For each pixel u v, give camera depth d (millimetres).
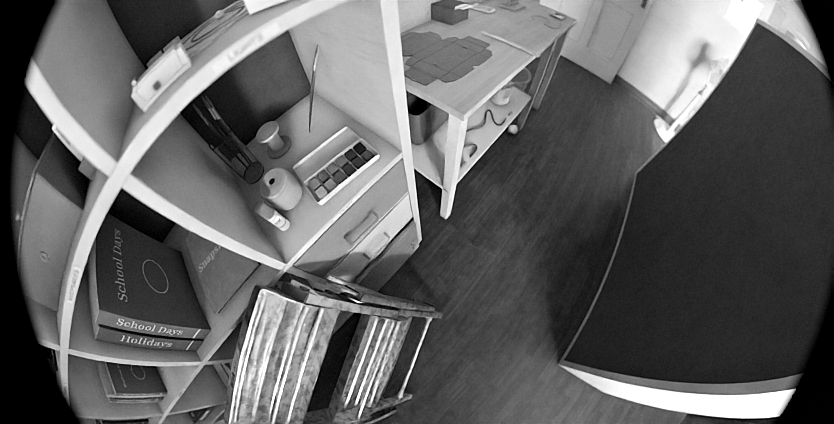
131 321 127
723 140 447
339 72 438
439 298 1032
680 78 1259
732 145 382
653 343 419
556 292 1018
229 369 502
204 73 131
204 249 381
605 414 644
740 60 294
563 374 811
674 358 298
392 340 694
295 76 551
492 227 1194
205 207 236
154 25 164
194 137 353
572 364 741
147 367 186
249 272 366
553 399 751
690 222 548
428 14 799
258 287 338
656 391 287
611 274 972
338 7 282
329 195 451
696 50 939
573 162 1387
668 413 494
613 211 1214
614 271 960
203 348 287
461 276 1080
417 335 951
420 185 1315
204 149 381
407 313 730
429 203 1263
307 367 435
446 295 1038
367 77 384
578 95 1733
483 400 788
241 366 290
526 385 807
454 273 1087
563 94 1724
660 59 1327
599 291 980
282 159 512
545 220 1204
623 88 1863
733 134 380
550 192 1284
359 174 487
